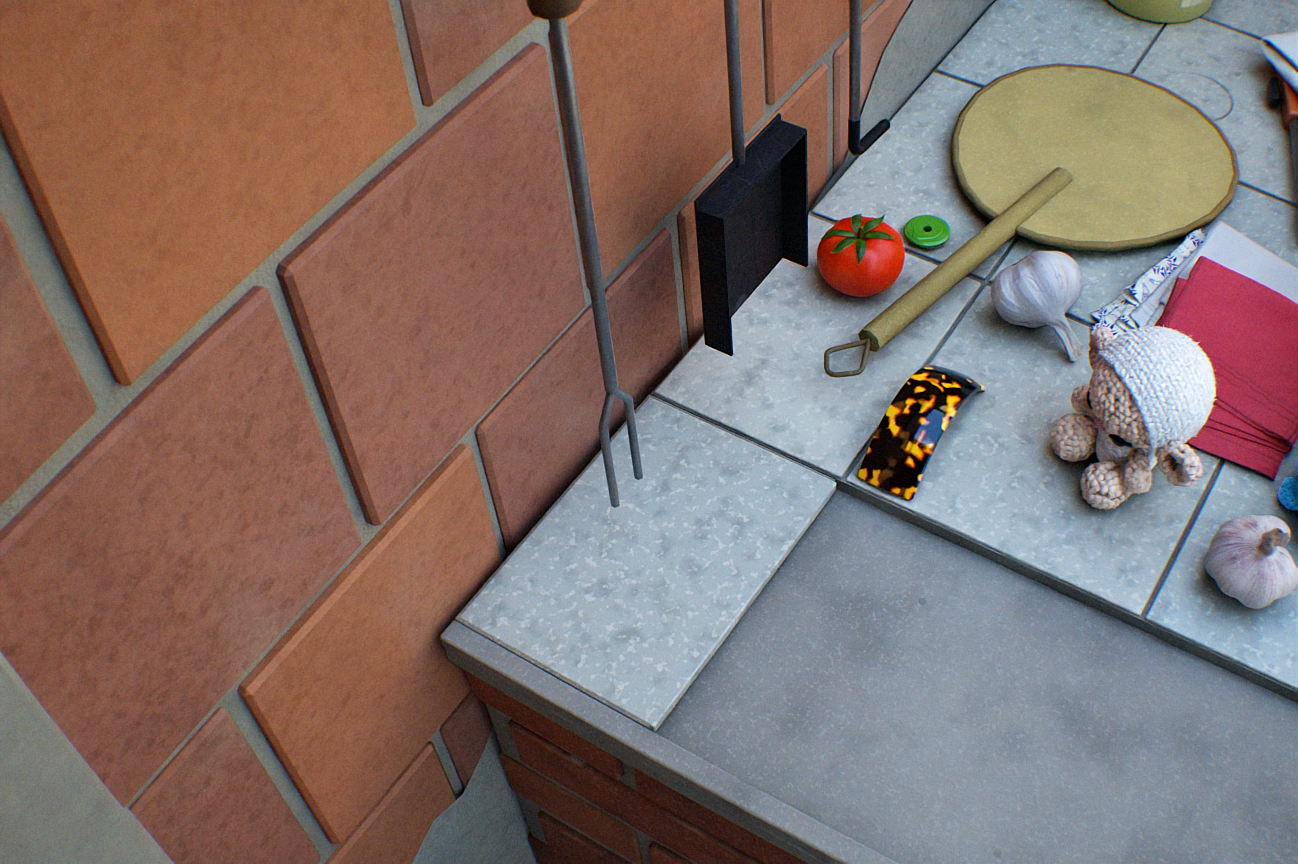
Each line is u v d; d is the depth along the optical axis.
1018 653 0.839
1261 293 0.946
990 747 0.803
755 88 0.947
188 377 0.610
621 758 0.830
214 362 0.621
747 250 0.898
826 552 0.895
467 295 0.763
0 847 0.606
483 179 0.733
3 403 0.528
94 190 0.523
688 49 0.855
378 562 0.794
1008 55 1.175
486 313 0.785
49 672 0.602
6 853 0.611
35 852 0.629
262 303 0.632
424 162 0.687
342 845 0.895
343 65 0.613
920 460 0.894
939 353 0.973
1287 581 0.806
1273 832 0.750
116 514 0.604
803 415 0.949
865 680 0.837
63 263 0.530
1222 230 0.999
